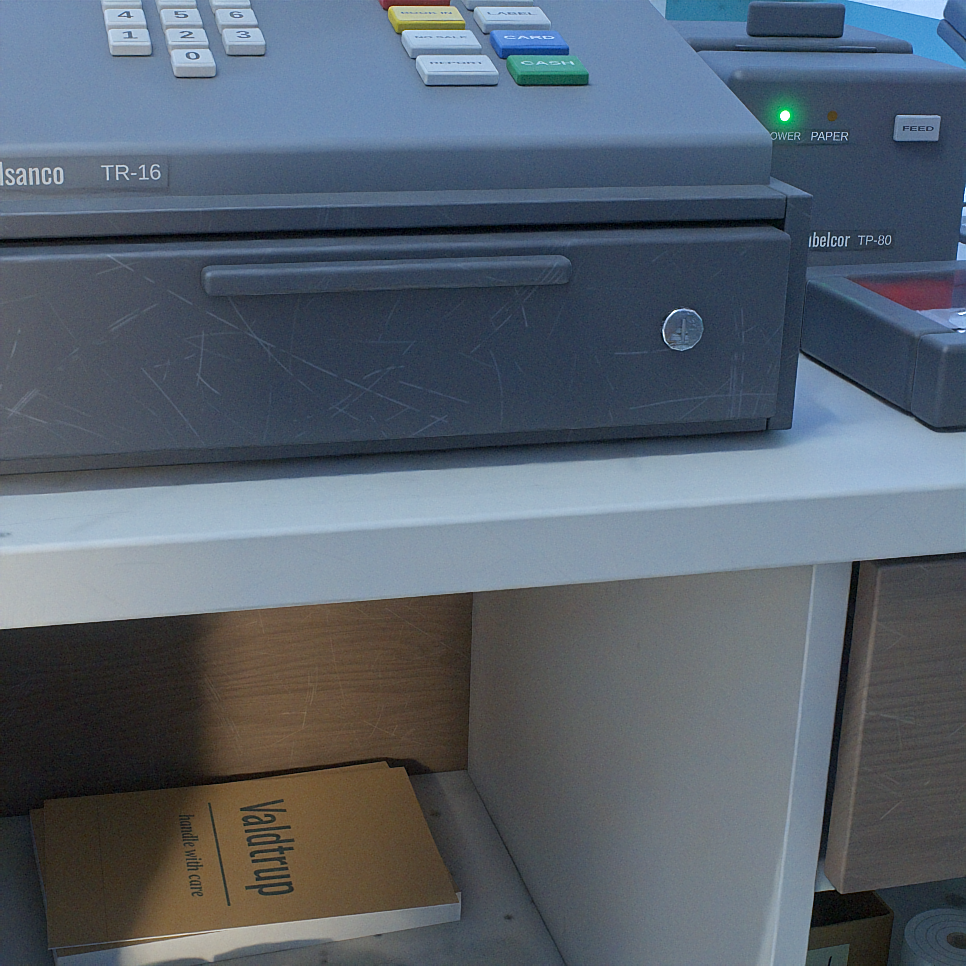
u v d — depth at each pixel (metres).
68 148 0.646
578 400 0.693
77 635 1.212
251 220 0.649
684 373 0.701
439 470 0.690
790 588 0.739
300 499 0.656
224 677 1.252
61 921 1.087
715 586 0.821
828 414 0.775
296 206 0.652
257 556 0.628
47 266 0.621
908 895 1.327
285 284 0.634
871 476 0.699
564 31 0.795
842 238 0.959
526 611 1.142
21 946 1.099
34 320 0.627
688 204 0.692
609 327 0.686
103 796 1.231
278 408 0.662
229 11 0.758
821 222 0.954
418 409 0.677
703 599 0.837
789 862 0.765
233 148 0.661
